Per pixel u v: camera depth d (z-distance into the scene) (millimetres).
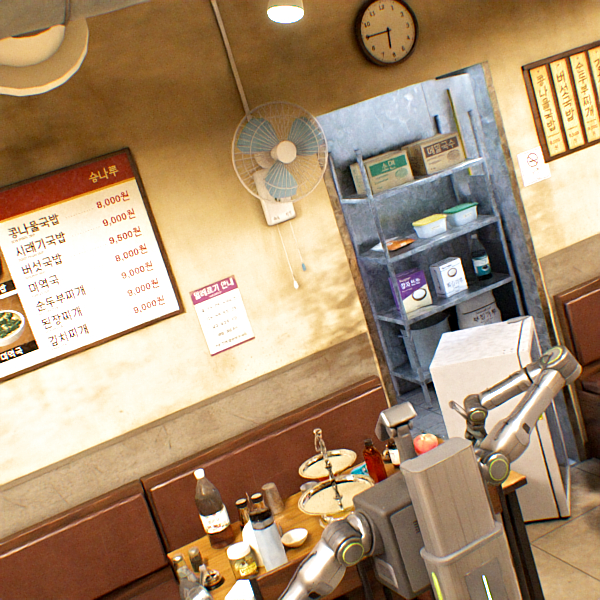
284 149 3862
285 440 4218
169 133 3978
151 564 4033
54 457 3925
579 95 4741
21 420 3859
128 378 4013
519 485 3455
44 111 3776
